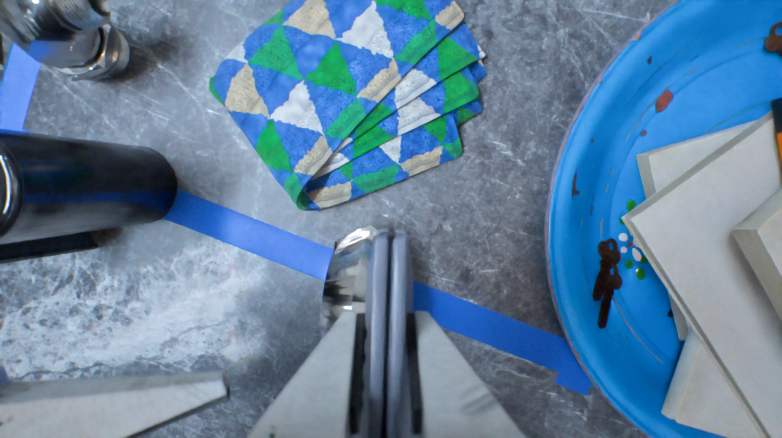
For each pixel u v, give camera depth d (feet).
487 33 1.290
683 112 1.269
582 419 1.369
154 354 1.422
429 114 1.241
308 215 1.360
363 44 1.200
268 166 1.236
